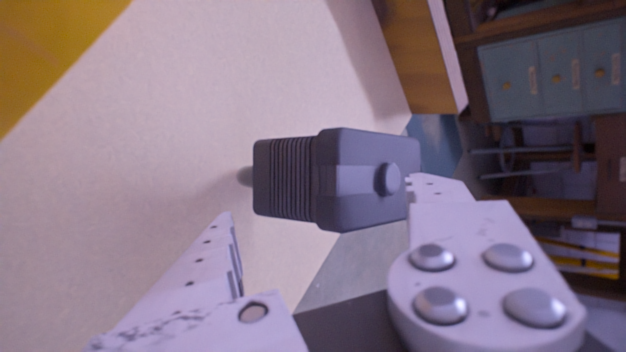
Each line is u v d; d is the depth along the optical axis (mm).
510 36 1797
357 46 265
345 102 254
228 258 84
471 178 2477
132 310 66
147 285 150
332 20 243
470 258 50
